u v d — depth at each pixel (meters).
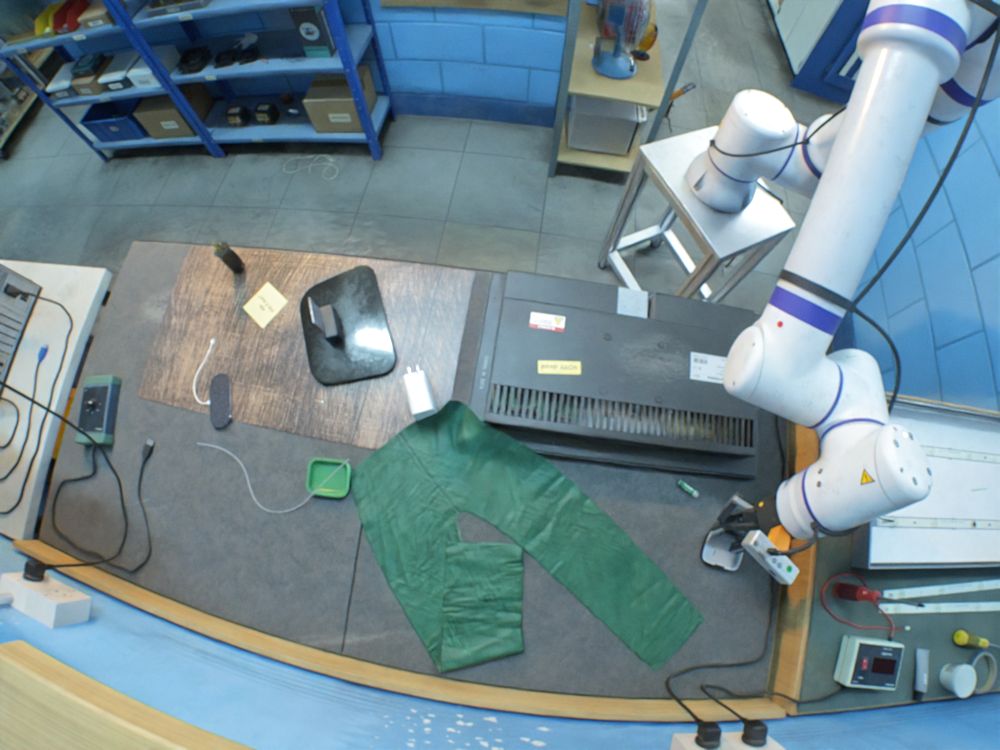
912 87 0.362
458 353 0.852
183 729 0.124
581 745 0.538
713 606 0.712
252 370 0.842
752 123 0.847
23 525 0.713
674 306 0.810
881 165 0.402
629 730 0.592
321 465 0.787
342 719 0.516
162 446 0.795
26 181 2.064
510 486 0.779
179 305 0.887
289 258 0.916
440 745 0.499
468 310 0.879
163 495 0.766
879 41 0.374
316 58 1.490
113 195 1.980
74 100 1.587
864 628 0.629
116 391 0.816
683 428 0.744
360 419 0.815
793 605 0.699
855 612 0.641
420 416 0.777
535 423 0.748
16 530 0.708
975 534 0.663
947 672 0.576
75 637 0.478
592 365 0.777
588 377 0.771
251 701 0.496
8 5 2.065
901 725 0.528
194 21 1.522
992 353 0.914
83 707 0.115
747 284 1.791
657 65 1.525
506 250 1.828
